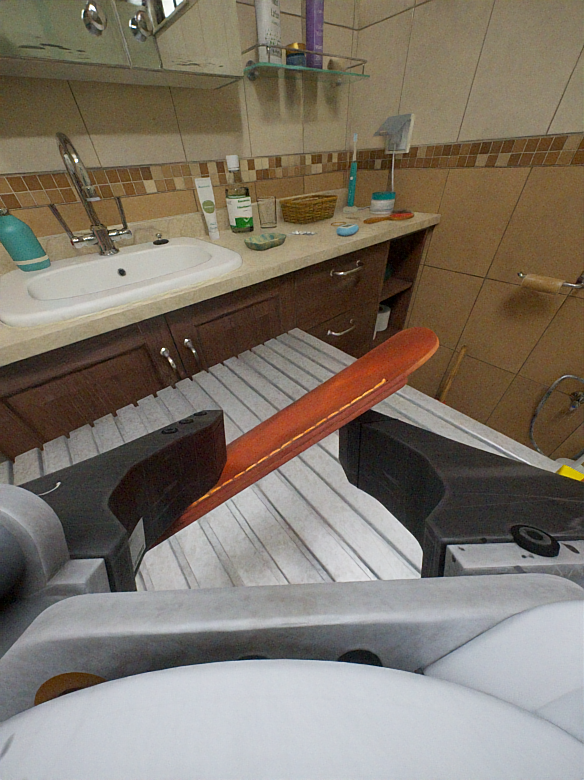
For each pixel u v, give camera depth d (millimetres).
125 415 514
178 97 781
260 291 720
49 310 477
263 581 300
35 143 660
